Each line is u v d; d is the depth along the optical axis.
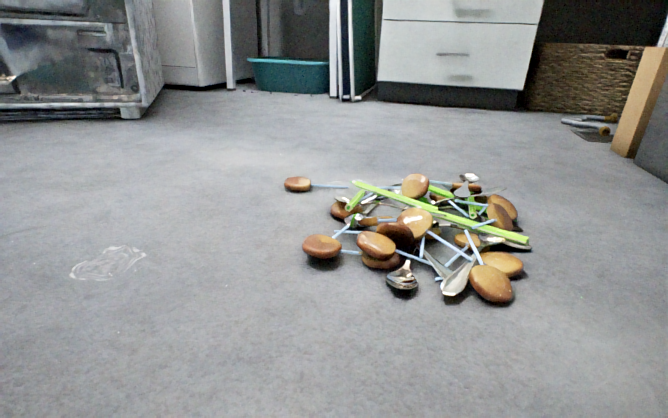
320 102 1.596
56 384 0.282
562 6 1.858
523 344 0.339
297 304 0.377
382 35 1.529
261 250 0.470
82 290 0.384
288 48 2.250
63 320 0.343
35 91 1.038
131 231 0.501
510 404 0.281
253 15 2.105
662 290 0.425
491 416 0.272
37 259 0.432
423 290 0.407
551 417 0.273
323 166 0.792
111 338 0.326
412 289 0.408
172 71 1.717
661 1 1.763
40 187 0.627
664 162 0.793
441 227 0.549
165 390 0.281
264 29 2.073
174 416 0.262
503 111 1.571
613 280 0.440
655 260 0.486
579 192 0.709
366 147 0.948
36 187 0.626
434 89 1.639
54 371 0.292
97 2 1.009
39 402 0.267
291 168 0.771
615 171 0.843
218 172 0.731
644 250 0.510
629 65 1.470
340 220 0.557
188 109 1.327
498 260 0.445
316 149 0.912
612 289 0.423
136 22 1.069
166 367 0.300
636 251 0.506
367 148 0.939
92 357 0.306
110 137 0.937
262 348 0.322
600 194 0.703
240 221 0.541
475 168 0.822
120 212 0.552
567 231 0.554
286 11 2.170
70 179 0.665
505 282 0.403
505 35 1.429
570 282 0.433
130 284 0.396
